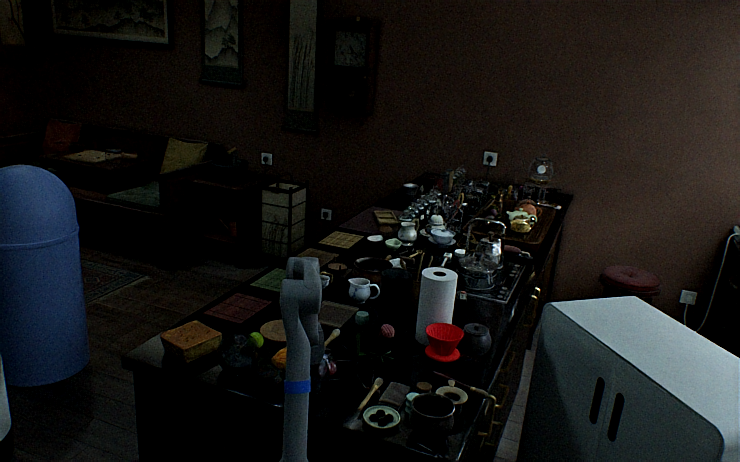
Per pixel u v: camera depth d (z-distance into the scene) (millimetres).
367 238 2806
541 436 2332
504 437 2898
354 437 1532
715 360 1906
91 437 2719
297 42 4415
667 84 3588
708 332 3761
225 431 1713
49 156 4884
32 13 5326
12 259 2824
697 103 3555
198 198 4637
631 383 1860
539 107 3903
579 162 3901
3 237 2785
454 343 1832
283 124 4663
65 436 2714
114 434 2748
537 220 3175
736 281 3294
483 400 1691
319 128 4553
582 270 4086
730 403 1680
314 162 4650
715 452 1580
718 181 3625
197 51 4780
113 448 2660
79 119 5457
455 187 3964
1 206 2756
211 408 1705
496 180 4143
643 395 1815
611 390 1947
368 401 1651
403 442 1497
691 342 2012
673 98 3596
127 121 5249
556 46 3764
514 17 3811
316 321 1494
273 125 4699
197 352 1794
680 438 1688
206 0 4610
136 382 1797
